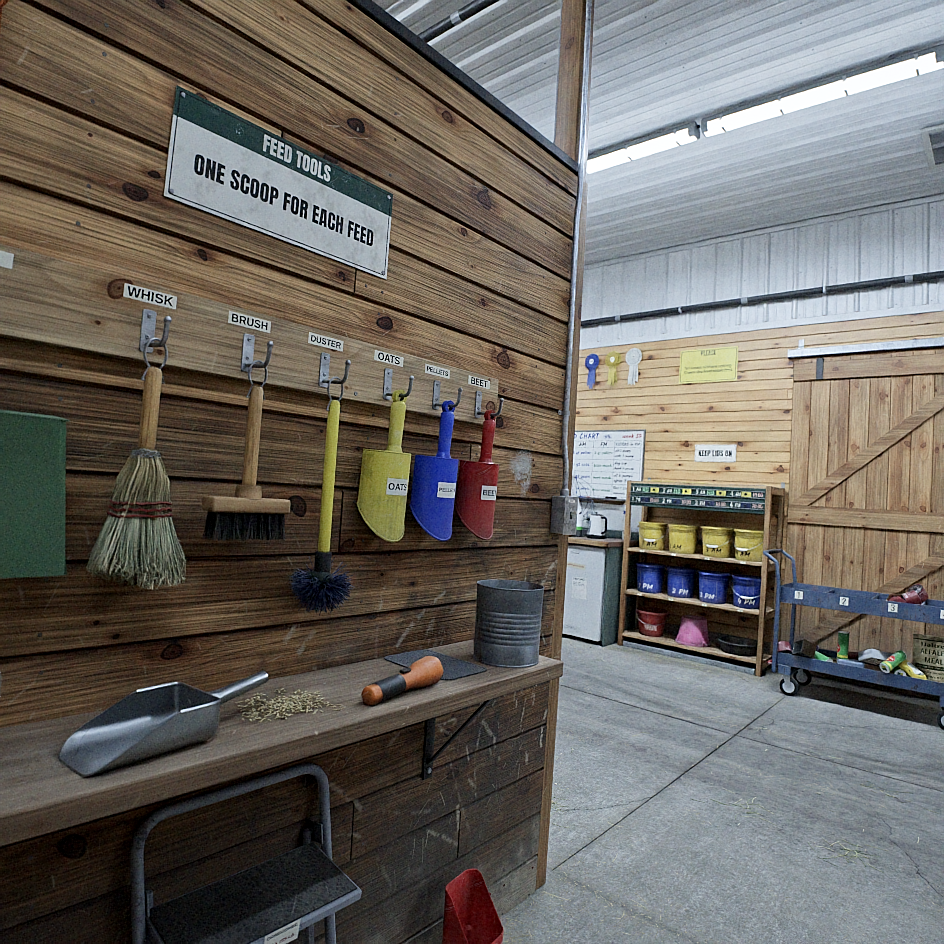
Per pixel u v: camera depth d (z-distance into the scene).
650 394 5.832
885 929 1.792
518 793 1.846
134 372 1.016
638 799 2.595
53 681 0.934
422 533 1.523
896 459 4.440
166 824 1.067
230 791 1.134
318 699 1.120
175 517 1.074
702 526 5.132
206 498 1.051
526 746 1.870
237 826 1.169
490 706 1.737
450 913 1.479
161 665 1.059
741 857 2.179
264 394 1.197
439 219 1.540
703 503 5.027
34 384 0.908
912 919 1.839
